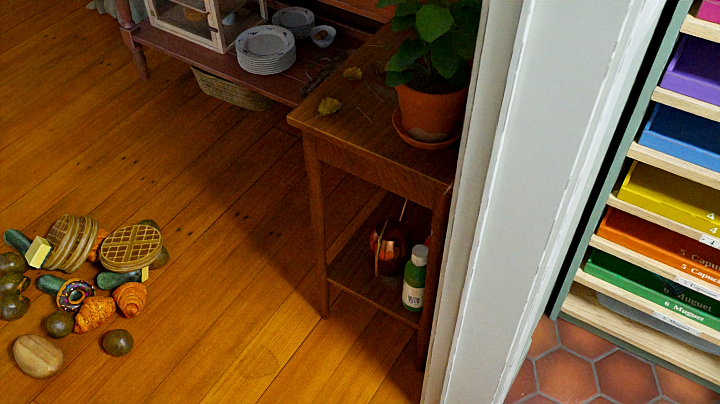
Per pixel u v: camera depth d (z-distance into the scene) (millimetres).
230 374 1724
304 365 1742
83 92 2533
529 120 850
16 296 1808
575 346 1780
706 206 1403
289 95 2172
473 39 1016
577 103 794
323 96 1313
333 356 1760
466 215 1044
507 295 1123
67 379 1716
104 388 1698
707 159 1270
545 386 1701
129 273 1841
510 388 1697
